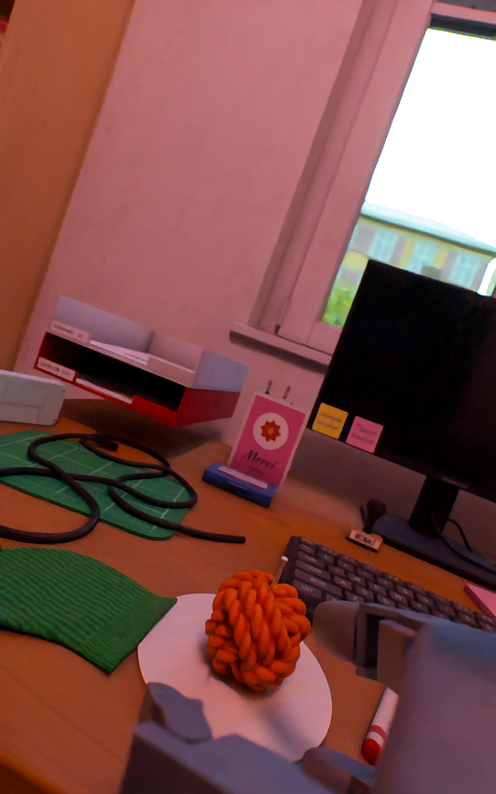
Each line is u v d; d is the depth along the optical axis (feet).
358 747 0.735
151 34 3.697
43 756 0.538
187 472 1.970
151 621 0.819
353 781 0.477
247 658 0.711
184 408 1.913
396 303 2.250
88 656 0.705
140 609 0.860
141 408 1.909
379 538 1.830
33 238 3.585
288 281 3.816
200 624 0.895
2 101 2.924
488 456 2.145
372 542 1.818
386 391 2.253
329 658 0.954
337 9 3.373
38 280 3.807
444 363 2.196
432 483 2.344
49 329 2.005
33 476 1.297
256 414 2.261
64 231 3.840
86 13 3.302
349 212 3.658
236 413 3.488
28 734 0.557
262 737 0.674
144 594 0.918
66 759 0.544
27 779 0.514
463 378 2.176
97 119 3.791
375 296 2.272
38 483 1.263
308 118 3.407
